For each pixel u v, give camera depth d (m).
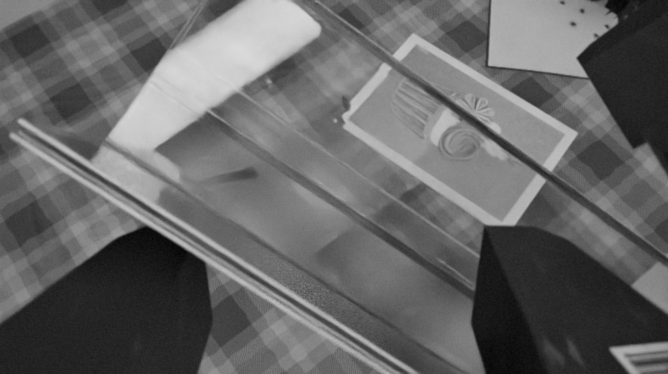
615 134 0.502
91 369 0.077
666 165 0.081
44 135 0.082
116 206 0.473
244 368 0.421
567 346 0.081
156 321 0.086
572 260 0.101
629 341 0.082
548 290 0.093
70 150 0.083
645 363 0.078
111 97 0.515
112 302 0.090
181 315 0.099
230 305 0.440
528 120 0.504
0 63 0.530
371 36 0.544
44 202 0.474
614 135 0.502
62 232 0.463
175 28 0.547
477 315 0.117
